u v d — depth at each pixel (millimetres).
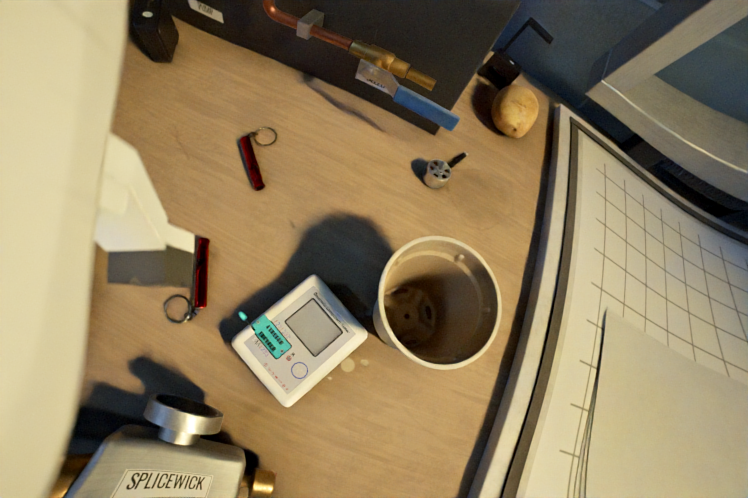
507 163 404
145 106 297
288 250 290
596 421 286
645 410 307
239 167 304
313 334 247
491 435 273
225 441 219
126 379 213
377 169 345
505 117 383
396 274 264
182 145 294
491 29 241
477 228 354
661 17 324
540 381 287
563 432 277
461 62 282
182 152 292
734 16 282
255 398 239
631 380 316
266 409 238
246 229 285
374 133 361
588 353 317
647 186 473
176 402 204
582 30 466
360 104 372
